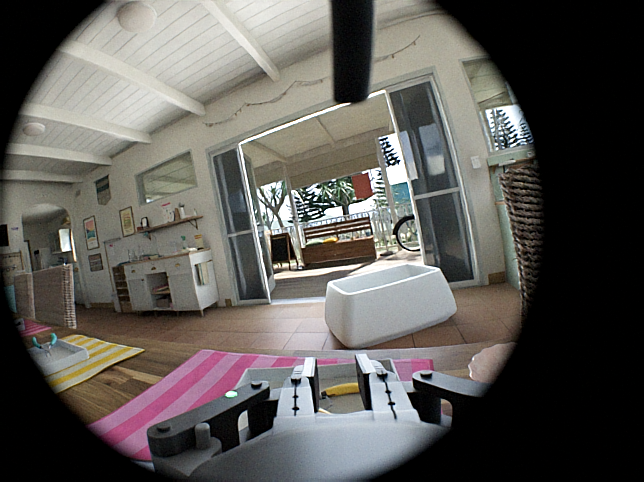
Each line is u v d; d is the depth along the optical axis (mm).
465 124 2128
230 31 1986
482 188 2105
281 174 5868
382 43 2386
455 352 308
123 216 4304
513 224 333
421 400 87
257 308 3080
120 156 4286
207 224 3499
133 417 297
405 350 352
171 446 65
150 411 311
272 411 100
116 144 3971
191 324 2917
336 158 5302
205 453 67
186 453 67
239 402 91
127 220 4258
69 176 4629
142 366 461
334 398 280
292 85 2845
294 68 2820
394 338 1674
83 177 4905
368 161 5064
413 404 88
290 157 5740
